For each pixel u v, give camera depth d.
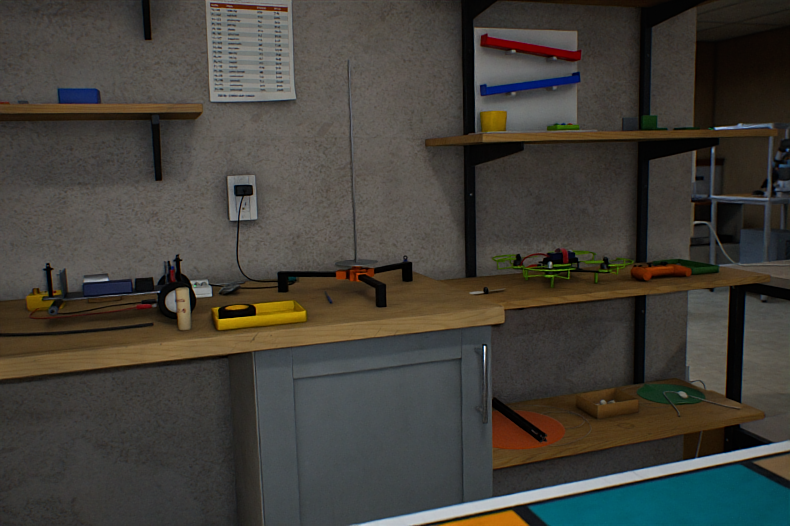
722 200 6.015
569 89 1.918
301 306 1.538
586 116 2.183
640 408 2.114
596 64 2.171
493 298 1.771
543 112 1.901
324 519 1.458
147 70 1.761
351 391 1.443
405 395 1.483
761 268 2.468
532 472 2.281
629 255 2.299
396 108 1.982
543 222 2.180
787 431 2.526
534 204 2.162
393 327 1.403
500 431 1.966
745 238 6.044
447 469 1.538
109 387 1.825
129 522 1.884
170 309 1.402
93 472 1.838
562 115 1.920
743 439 2.527
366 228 1.997
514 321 2.190
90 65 1.718
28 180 1.705
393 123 1.984
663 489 0.873
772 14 5.921
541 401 2.198
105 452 1.842
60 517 1.826
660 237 2.330
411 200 2.030
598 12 2.151
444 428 1.523
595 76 2.175
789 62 6.510
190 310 1.352
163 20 1.758
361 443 1.464
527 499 0.864
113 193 1.770
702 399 2.163
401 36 1.961
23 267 1.725
